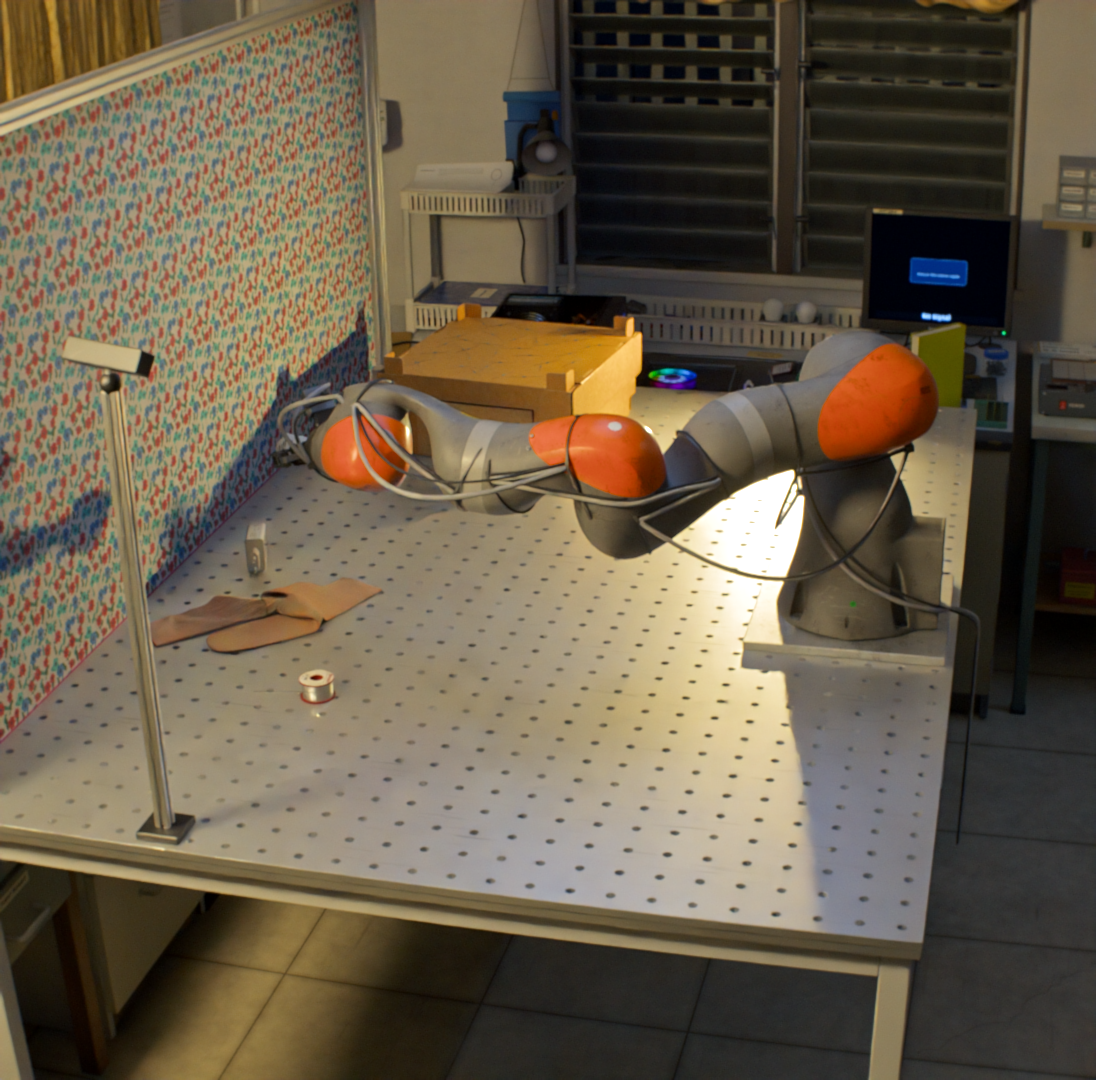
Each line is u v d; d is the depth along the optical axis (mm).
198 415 3140
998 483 4135
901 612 2797
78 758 2517
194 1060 3294
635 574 3047
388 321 4000
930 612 2789
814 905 2163
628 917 2169
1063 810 4019
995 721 4403
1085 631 4838
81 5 3891
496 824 2348
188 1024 3393
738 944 2160
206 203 3091
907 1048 3285
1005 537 4922
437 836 2324
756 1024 3368
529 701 2650
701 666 2745
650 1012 3412
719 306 4817
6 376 2495
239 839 2323
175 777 2467
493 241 4951
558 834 2323
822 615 2783
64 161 2594
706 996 3452
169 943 3588
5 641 2551
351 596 2981
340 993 3482
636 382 4408
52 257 2590
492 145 4843
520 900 2197
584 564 3088
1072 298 4617
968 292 4407
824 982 3480
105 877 3225
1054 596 4633
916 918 2131
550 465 2544
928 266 4407
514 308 4496
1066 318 4642
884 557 2755
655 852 2279
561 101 4752
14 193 2466
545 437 2569
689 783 2431
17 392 2529
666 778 2444
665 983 3494
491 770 2473
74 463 2714
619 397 3697
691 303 4833
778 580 2589
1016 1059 3239
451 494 2641
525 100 4731
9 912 2865
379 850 2296
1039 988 3431
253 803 2405
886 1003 2144
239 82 3174
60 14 3798
